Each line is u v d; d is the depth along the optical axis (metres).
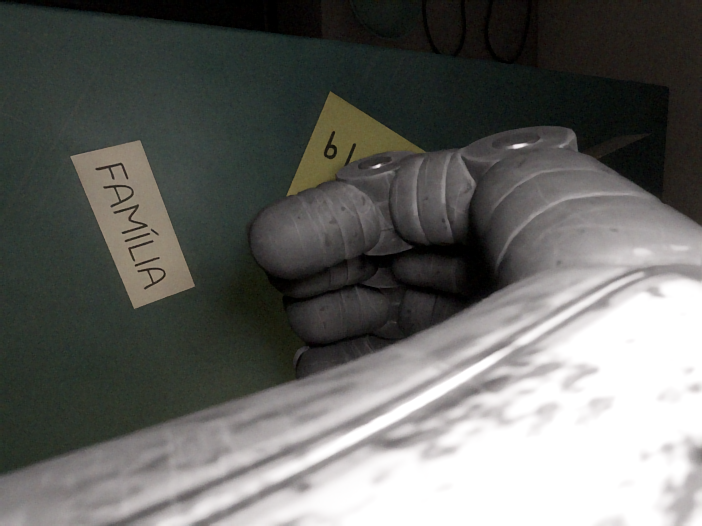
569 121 0.350
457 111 0.297
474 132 0.306
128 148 0.208
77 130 0.198
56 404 0.208
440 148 0.294
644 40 0.441
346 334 0.130
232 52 0.225
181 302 0.229
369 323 0.129
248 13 1.194
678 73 0.417
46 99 0.191
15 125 0.187
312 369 0.131
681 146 0.422
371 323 0.130
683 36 0.409
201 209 0.228
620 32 0.461
